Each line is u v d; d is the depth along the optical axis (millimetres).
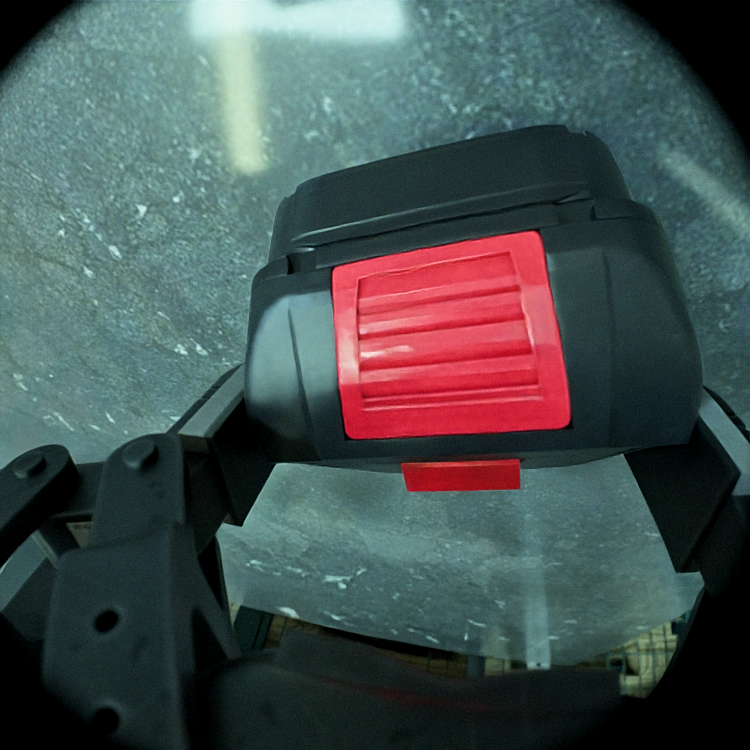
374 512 288
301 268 66
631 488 214
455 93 109
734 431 52
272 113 123
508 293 52
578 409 54
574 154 56
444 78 107
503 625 421
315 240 66
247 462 75
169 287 182
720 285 128
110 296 193
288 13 103
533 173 56
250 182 140
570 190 54
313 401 65
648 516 230
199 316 190
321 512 306
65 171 150
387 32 102
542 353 52
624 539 253
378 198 64
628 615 350
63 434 314
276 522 336
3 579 843
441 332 56
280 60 112
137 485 53
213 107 125
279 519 331
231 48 111
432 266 56
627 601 326
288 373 65
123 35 112
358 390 61
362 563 362
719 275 125
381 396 61
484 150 61
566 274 50
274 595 504
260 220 150
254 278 71
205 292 179
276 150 131
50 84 125
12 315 221
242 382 78
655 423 53
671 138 103
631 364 51
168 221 158
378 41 104
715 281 127
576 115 106
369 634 556
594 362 52
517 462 73
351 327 59
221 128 129
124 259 175
